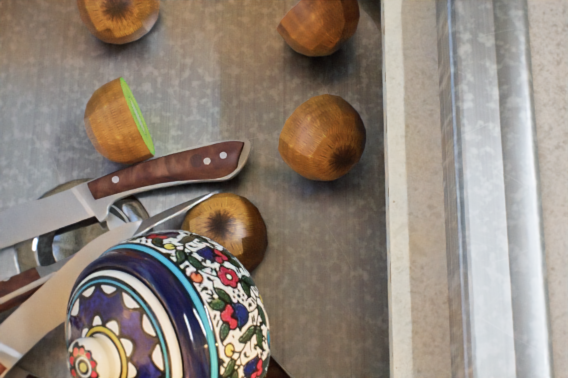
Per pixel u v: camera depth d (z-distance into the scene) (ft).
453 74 1.626
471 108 1.600
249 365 1.763
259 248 2.056
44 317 1.991
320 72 2.236
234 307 1.748
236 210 2.039
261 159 2.178
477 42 1.634
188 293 1.715
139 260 1.749
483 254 1.529
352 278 2.097
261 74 2.237
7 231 2.115
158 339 1.693
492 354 1.484
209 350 1.703
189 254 1.772
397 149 1.694
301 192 2.154
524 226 1.536
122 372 1.731
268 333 1.816
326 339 2.060
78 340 1.726
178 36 2.268
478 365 1.480
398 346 1.596
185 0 2.295
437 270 1.631
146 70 2.244
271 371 1.973
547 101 1.610
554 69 1.626
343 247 2.117
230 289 1.760
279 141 2.065
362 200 2.147
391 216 1.659
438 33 1.740
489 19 1.646
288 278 2.099
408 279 1.627
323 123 2.005
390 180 1.678
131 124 2.024
